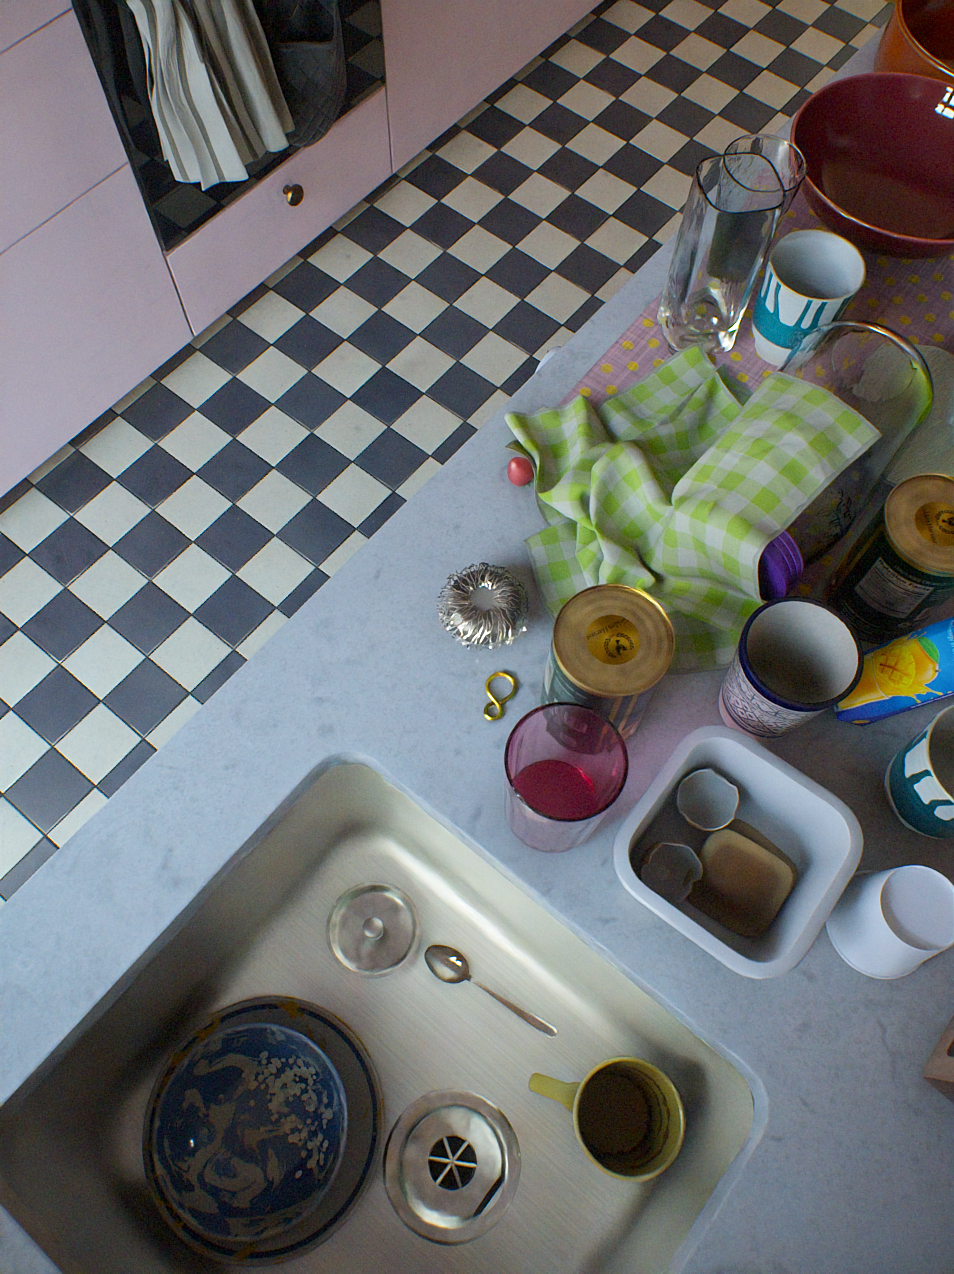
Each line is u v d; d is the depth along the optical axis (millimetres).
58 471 1886
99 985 655
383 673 752
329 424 1942
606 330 897
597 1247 777
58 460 1897
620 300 913
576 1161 809
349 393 1975
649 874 683
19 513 1846
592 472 775
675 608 765
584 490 775
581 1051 843
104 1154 792
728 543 684
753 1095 658
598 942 672
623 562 757
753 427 719
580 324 2060
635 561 761
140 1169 798
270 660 755
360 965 865
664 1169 721
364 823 900
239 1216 753
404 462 1908
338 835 895
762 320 839
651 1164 739
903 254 885
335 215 2074
